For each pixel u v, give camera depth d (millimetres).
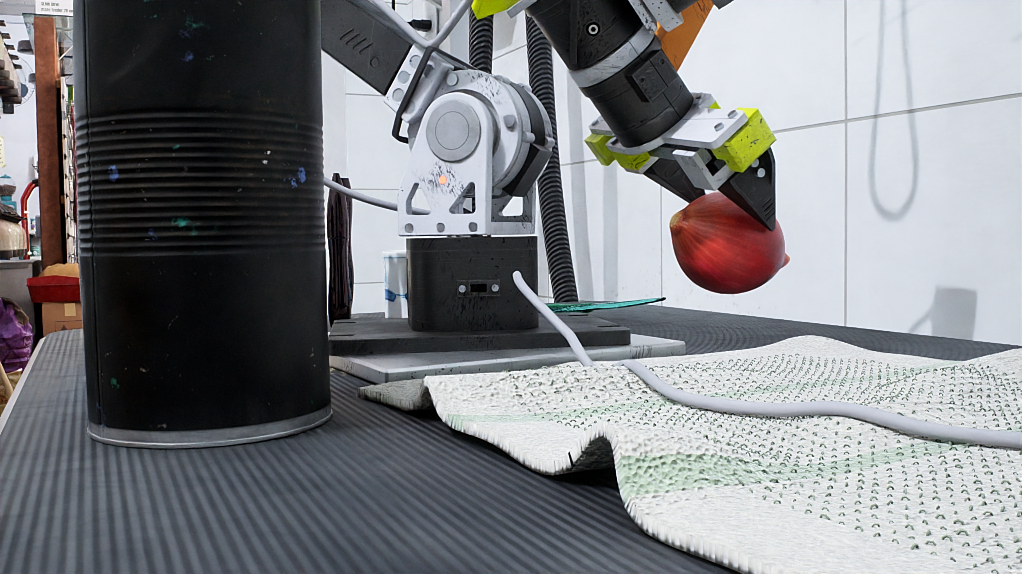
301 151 350
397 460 307
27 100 8406
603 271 1227
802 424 320
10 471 296
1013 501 232
